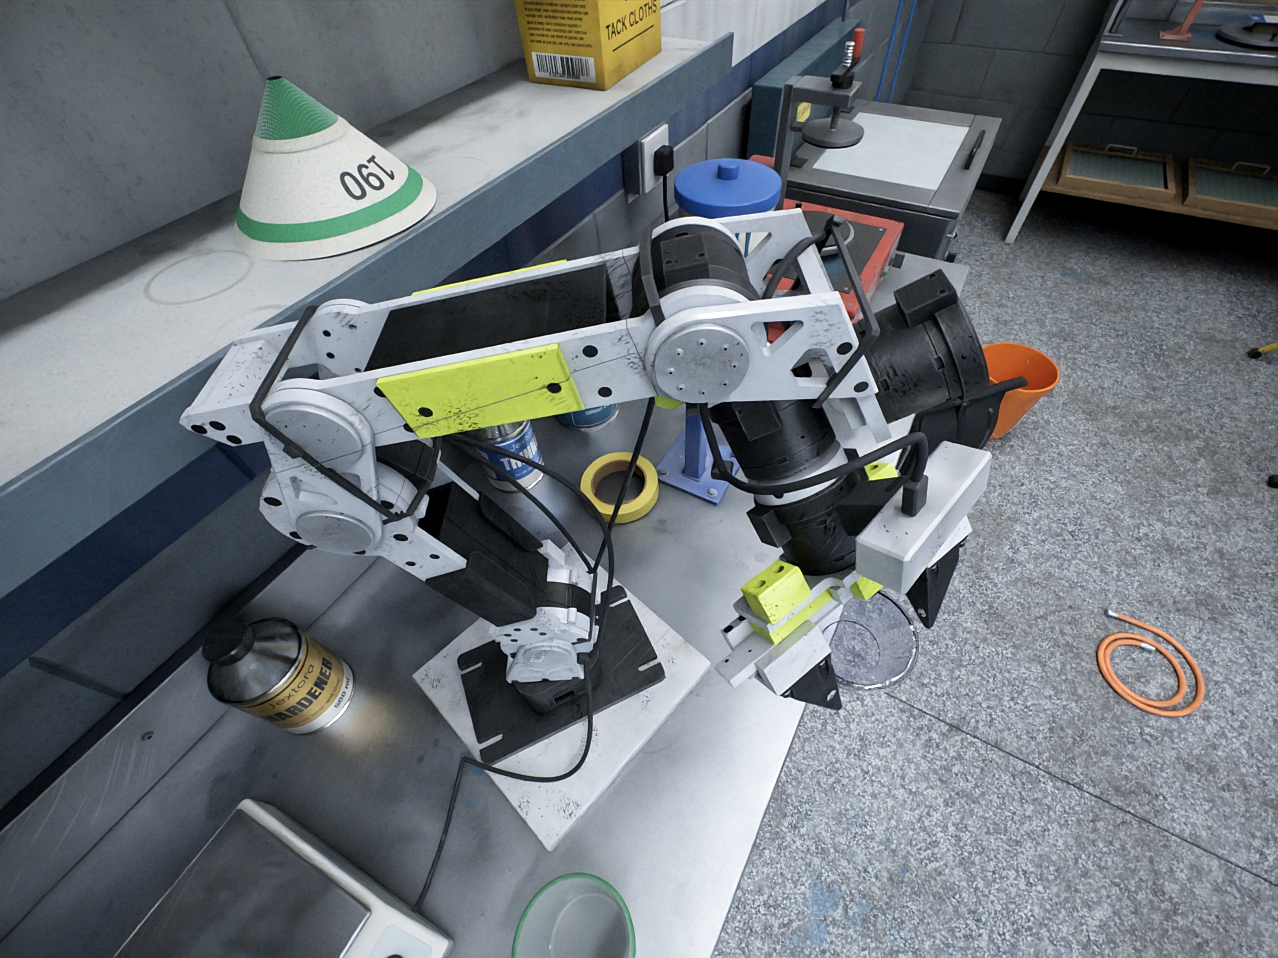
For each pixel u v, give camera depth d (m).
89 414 0.294
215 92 0.430
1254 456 1.920
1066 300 2.526
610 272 0.265
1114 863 1.223
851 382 0.243
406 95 0.565
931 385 0.261
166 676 0.550
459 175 0.466
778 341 0.229
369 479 0.282
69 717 0.504
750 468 0.306
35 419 0.293
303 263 0.384
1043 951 1.137
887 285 1.101
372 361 0.251
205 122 0.431
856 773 1.354
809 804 1.317
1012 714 1.425
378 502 0.301
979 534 1.766
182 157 0.427
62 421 0.291
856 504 0.285
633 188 0.961
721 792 0.555
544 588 0.458
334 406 0.243
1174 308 2.458
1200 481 1.863
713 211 0.500
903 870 1.230
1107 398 2.124
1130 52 2.166
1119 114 2.726
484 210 0.427
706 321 0.214
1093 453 1.957
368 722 0.611
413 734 0.601
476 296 0.268
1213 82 2.502
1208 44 2.111
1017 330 2.404
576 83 0.591
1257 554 1.684
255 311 0.349
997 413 1.634
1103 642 1.520
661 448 0.850
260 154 0.375
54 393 0.306
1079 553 1.710
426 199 0.426
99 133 0.383
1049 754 1.364
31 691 0.471
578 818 0.537
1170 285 2.568
